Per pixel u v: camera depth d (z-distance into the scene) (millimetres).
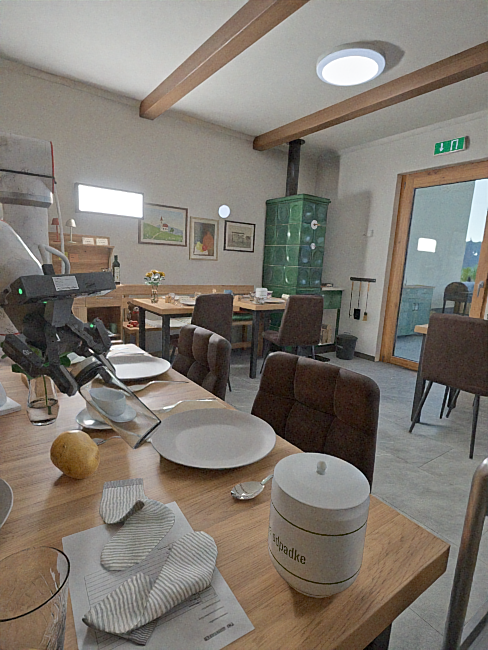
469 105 3235
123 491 600
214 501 592
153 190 3770
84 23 2364
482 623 672
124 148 3532
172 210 3920
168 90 2994
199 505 580
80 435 647
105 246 3409
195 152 3964
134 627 369
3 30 2484
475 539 539
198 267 4238
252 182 4463
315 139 4302
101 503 568
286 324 3225
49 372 449
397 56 2551
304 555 402
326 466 439
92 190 3365
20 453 703
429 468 2109
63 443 626
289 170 4420
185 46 2562
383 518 572
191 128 3889
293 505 404
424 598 1267
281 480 432
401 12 2115
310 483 422
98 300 3220
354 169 4540
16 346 437
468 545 545
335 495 405
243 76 2933
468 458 2246
